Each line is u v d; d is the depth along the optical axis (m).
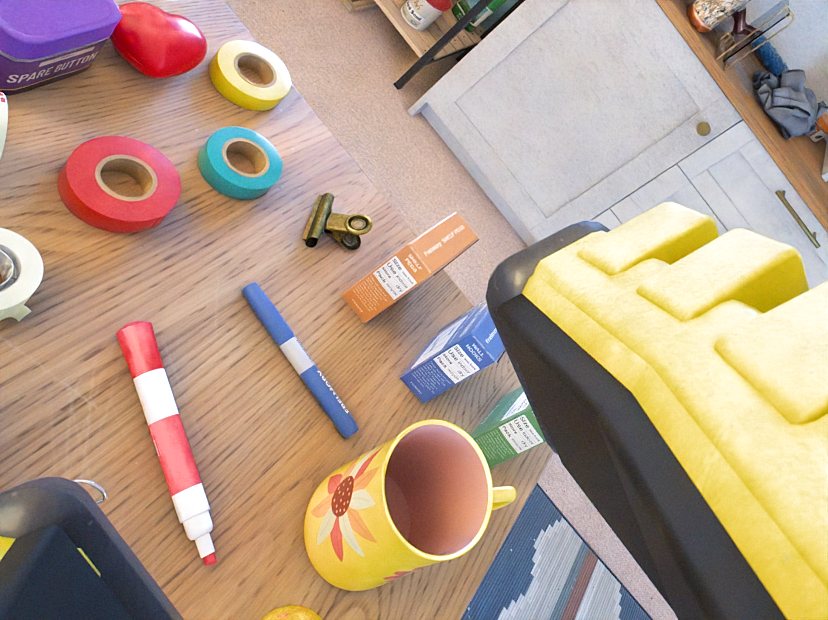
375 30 2.030
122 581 0.056
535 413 0.068
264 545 0.451
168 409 0.435
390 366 0.591
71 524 0.053
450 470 0.502
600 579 1.604
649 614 1.666
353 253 0.623
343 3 1.974
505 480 0.620
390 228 0.671
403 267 0.554
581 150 1.808
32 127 0.477
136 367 0.437
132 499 0.412
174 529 0.420
